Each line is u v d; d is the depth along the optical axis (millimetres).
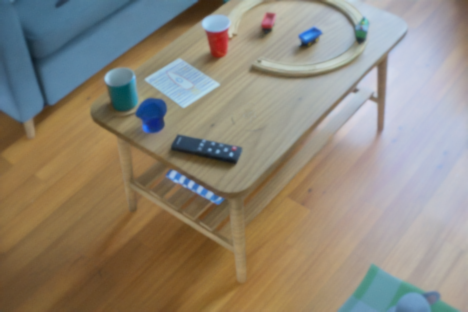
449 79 2536
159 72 1936
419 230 2046
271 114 1787
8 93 2195
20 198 2234
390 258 1981
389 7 2895
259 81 1883
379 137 2337
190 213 1943
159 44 2788
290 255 2015
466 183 2165
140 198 2206
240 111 1802
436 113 2406
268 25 2012
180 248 2057
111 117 1816
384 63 2127
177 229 2109
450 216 2074
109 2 2346
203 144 1697
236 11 2112
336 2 2123
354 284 1927
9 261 2050
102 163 2328
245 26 2072
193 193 2003
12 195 2246
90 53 2407
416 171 2216
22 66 2156
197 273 1989
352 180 2207
